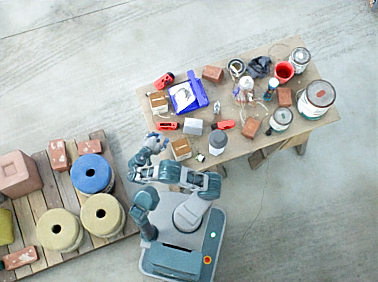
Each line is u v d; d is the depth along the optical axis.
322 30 3.573
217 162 2.476
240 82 2.374
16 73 3.396
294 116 2.566
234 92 2.478
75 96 3.356
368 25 3.597
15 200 3.002
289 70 2.589
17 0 3.576
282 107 2.451
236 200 3.165
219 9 3.603
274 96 2.598
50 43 3.476
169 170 1.986
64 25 3.524
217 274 3.018
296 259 3.060
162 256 1.888
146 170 2.111
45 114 3.309
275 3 3.632
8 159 2.804
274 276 3.024
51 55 3.447
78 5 3.578
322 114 2.497
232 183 3.199
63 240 2.702
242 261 3.046
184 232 2.303
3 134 3.257
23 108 3.318
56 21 3.532
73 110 3.324
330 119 2.566
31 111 3.313
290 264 3.049
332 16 3.612
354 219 3.149
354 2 3.655
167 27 3.543
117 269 3.010
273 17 3.595
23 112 3.309
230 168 3.230
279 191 3.191
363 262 3.066
